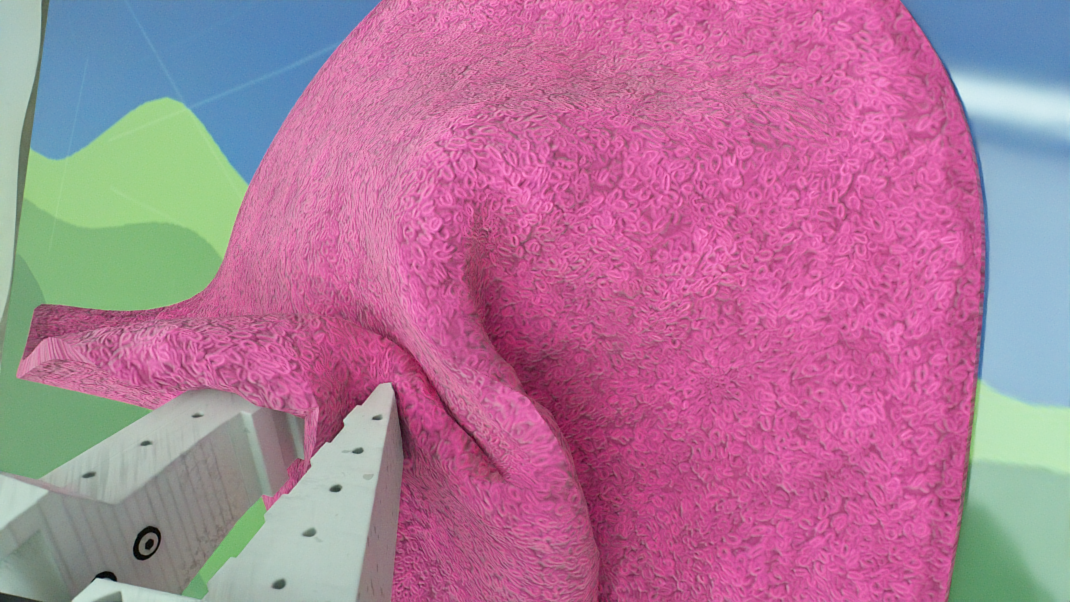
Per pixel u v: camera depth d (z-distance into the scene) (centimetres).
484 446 15.0
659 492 17.5
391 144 15.9
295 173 19.5
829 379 15.5
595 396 17.1
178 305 24.3
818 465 15.6
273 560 11.0
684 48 17.0
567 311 16.1
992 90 14.2
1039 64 13.8
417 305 14.2
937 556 14.4
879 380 15.0
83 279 34.2
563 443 14.3
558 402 17.1
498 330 16.3
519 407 14.0
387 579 12.7
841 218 15.0
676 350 16.6
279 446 15.1
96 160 33.4
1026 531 14.0
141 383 14.1
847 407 15.3
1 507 10.5
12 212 37.9
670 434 17.2
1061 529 13.7
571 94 15.9
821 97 15.4
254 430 14.4
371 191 15.6
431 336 14.0
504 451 14.6
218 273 24.2
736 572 16.7
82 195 34.1
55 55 35.4
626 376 16.9
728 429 16.6
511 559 14.7
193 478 13.4
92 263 33.7
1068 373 13.6
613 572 18.4
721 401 16.6
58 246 35.5
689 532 17.3
